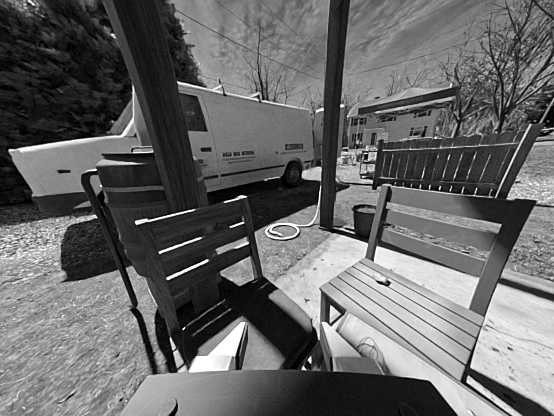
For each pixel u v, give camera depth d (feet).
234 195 14.516
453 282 4.785
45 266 6.541
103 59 16.546
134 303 4.222
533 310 4.155
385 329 2.207
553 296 4.513
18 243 8.408
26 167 6.189
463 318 2.358
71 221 10.630
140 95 2.634
